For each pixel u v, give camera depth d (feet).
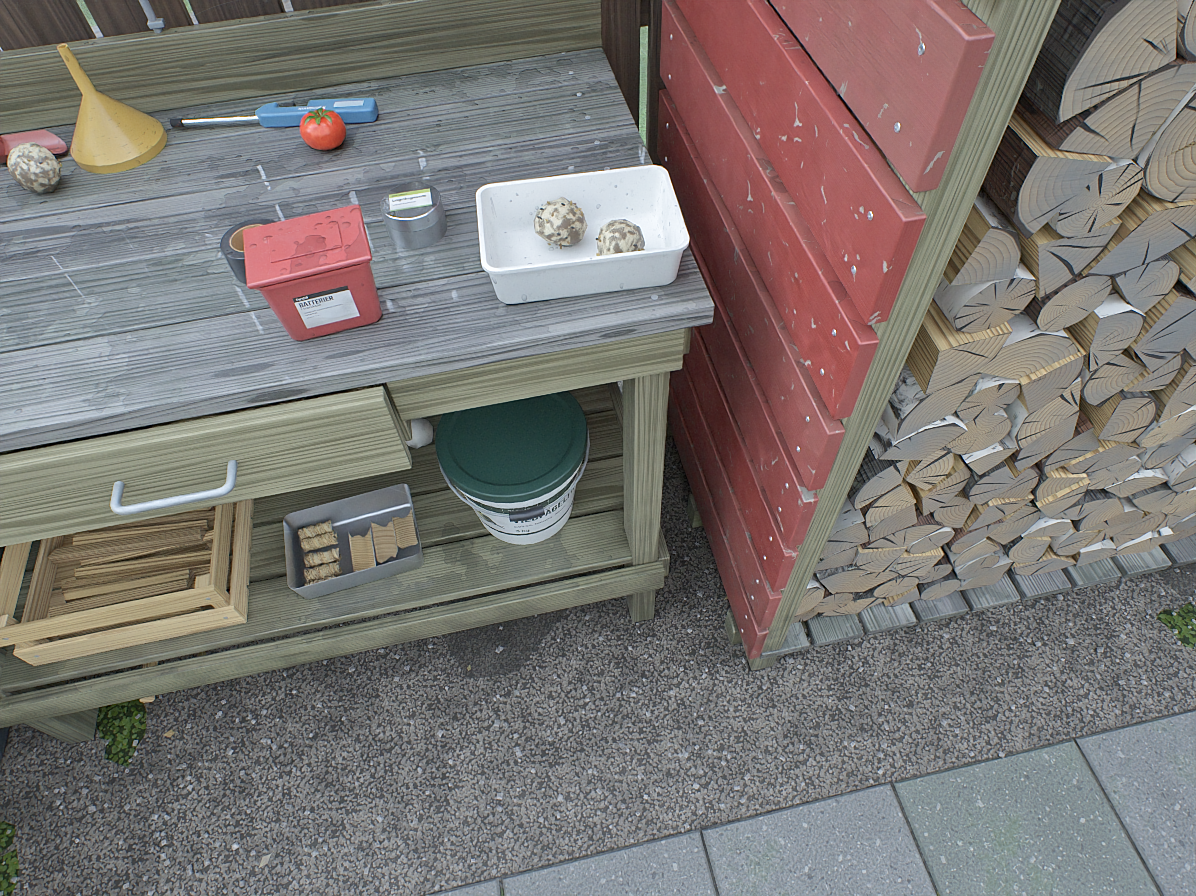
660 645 4.989
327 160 3.322
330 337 2.693
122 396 2.568
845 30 2.092
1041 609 5.041
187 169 3.323
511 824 4.401
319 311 2.587
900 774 4.478
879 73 1.967
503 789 4.514
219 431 2.614
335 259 2.452
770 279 3.010
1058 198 2.221
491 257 2.771
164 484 2.773
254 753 4.696
